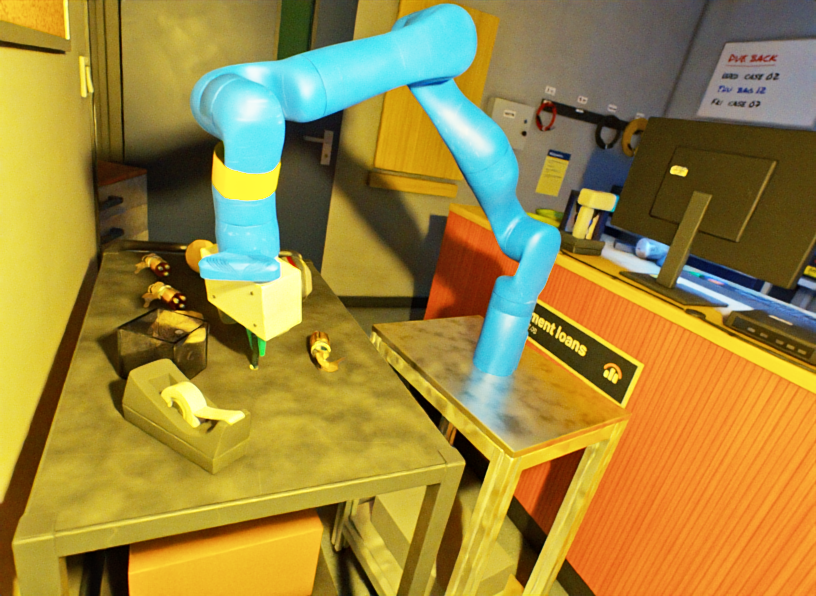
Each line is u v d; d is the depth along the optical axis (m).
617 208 1.408
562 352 1.404
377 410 0.667
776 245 1.016
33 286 0.685
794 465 0.892
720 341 1.005
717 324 1.049
